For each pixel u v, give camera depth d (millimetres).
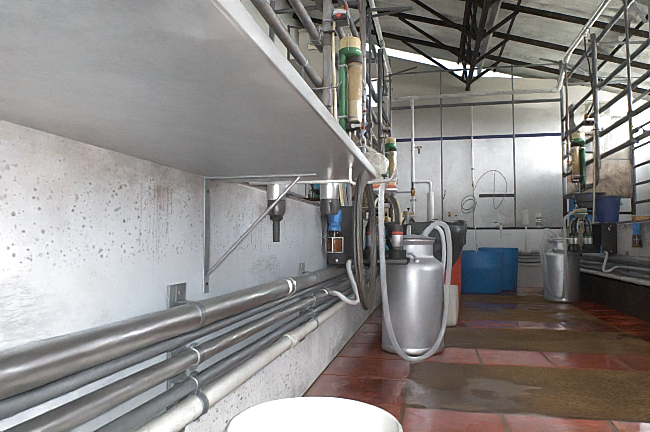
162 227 860
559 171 6740
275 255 1485
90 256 675
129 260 764
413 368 2157
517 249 5617
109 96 445
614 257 3989
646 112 6520
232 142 659
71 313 637
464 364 2222
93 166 683
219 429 1080
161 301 855
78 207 652
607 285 4131
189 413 821
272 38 4133
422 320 2397
